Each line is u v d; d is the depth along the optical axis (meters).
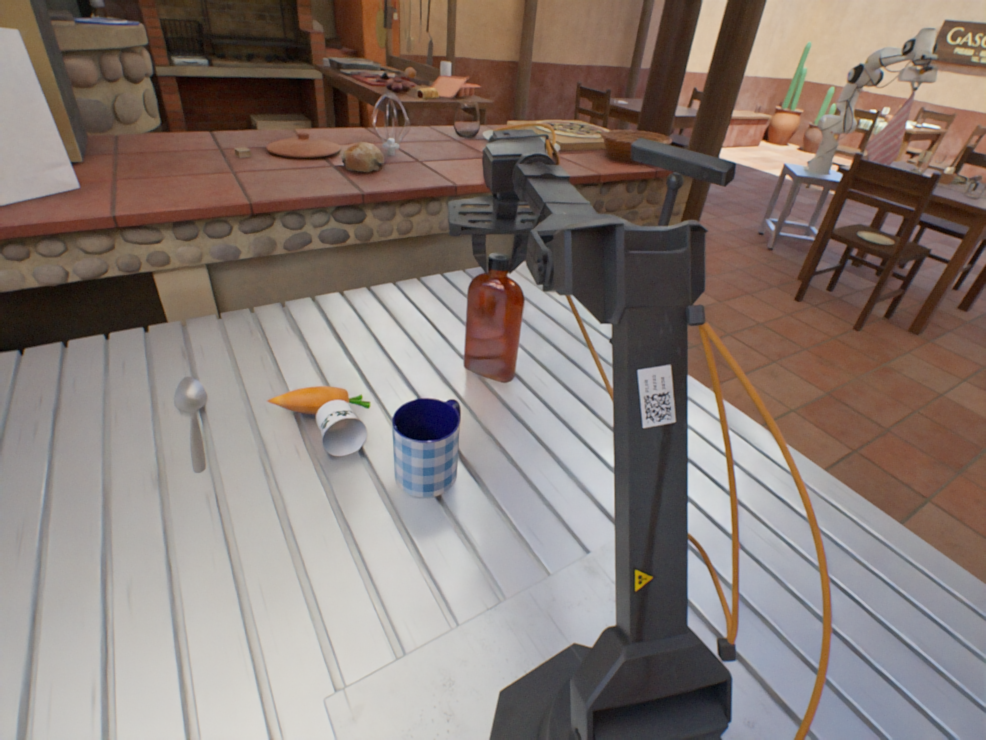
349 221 1.180
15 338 1.420
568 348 0.960
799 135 8.112
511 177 0.518
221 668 0.457
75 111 1.202
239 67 4.346
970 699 0.496
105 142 1.314
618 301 0.296
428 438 0.689
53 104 1.066
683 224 0.305
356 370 0.865
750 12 1.837
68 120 1.092
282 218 1.102
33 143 0.923
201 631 0.482
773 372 2.459
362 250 1.273
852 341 2.799
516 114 5.621
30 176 0.934
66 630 0.470
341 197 1.128
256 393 0.775
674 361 0.304
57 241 0.911
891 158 3.023
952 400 2.400
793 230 4.382
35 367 0.777
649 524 0.307
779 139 7.950
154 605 0.498
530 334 0.990
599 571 0.559
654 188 1.656
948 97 6.435
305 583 0.545
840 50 7.342
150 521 0.575
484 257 0.726
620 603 0.320
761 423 2.126
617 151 1.620
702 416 0.826
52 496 0.590
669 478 0.308
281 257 1.176
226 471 0.645
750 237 4.114
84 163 1.155
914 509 1.796
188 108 4.780
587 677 0.315
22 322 1.409
